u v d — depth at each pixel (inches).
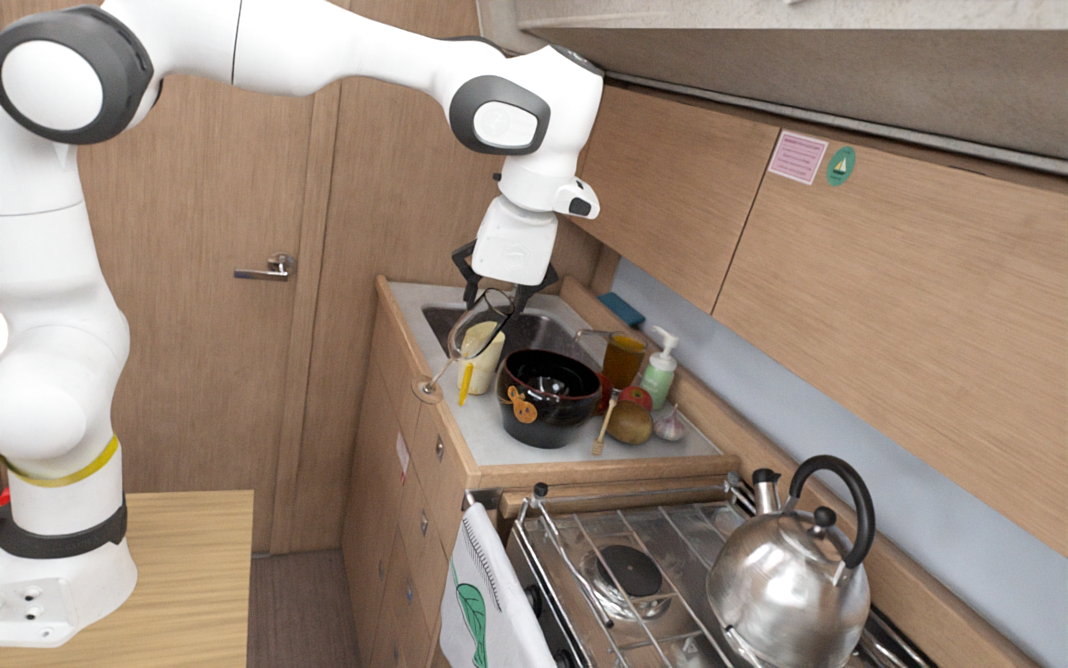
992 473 27.88
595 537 35.76
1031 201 27.13
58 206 24.01
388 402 57.59
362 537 64.77
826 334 36.04
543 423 39.97
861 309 34.13
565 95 27.55
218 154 53.25
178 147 51.96
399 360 54.73
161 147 51.52
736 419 46.75
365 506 64.25
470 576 34.36
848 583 29.15
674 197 49.27
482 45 29.61
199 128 51.92
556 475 38.92
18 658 28.73
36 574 29.06
